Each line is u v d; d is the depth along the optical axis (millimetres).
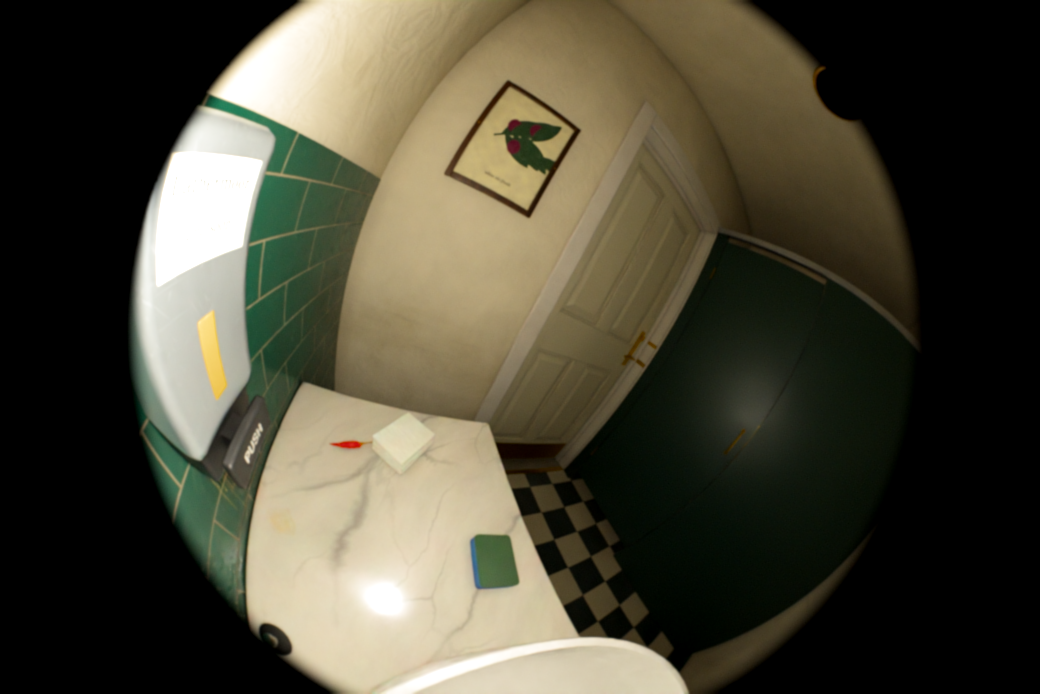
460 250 651
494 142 508
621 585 759
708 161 767
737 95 327
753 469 585
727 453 737
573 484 1511
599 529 1172
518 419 1288
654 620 480
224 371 51
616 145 623
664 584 617
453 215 592
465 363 849
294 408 275
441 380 845
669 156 715
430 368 803
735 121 492
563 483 1481
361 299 595
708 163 774
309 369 374
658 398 1189
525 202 634
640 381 1327
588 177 663
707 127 651
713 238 1048
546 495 1315
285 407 254
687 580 536
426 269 639
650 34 291
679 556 665
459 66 338
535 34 307
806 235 647
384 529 221
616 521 1089
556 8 222
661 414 1140
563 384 1270
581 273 968
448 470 393
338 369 655
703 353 1019
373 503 248
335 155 185
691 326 1118
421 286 657
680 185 869
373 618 85
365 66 99
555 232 729
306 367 353
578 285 1006
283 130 64
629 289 1116
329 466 247
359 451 312
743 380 783
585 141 590
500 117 470
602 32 313
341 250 398
